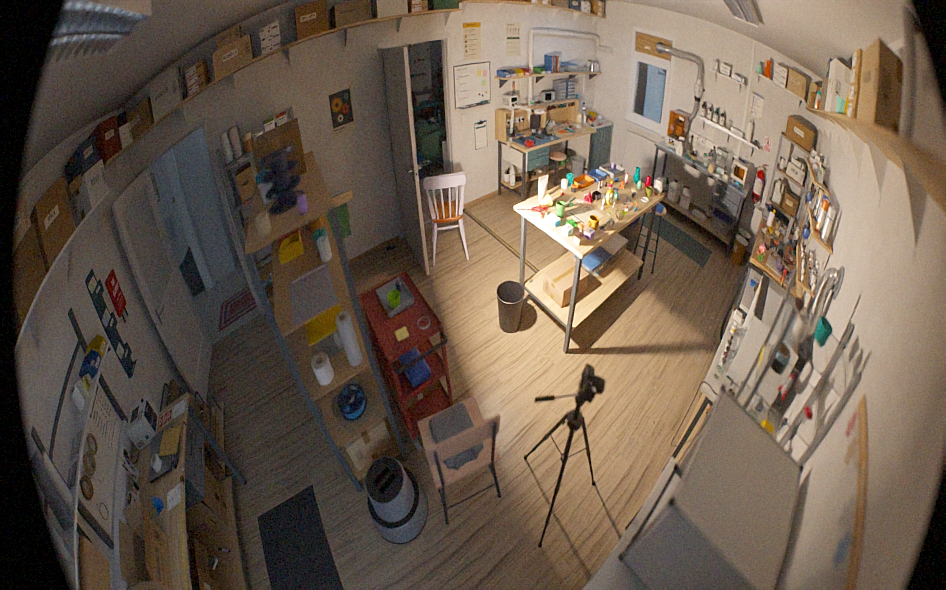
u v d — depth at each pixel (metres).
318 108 2.835
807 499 0.529
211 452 1.801
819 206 1.278
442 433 1.759
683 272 3.576
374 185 3.664
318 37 2.498
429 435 1.799
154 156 1.621
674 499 0.721
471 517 1.878
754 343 1.296
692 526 0.661
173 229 3.432
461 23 3.451
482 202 4.842
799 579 0.342
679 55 3.737
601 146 5.404
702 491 0.722
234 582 1.164
